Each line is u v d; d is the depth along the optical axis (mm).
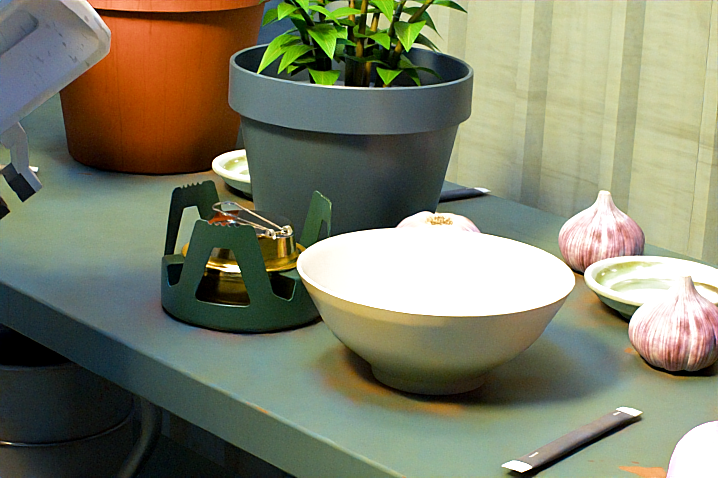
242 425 901
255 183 1125
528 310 874
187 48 1276
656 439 872
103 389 1365
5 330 1401
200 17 1270
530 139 1363
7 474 1351
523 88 1354
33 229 1168
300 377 932
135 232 1173
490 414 895
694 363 952
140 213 1217
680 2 1243
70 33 912
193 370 933
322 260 960
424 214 1058
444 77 1175
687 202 1269
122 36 1266
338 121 1058
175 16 1261
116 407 1384
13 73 909
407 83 1200
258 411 889
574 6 1317
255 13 1316
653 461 845
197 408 928
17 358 1486
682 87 1255
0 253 1112
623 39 1273
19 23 900
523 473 825
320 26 1083
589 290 1102
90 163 1326
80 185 1280
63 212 1210
